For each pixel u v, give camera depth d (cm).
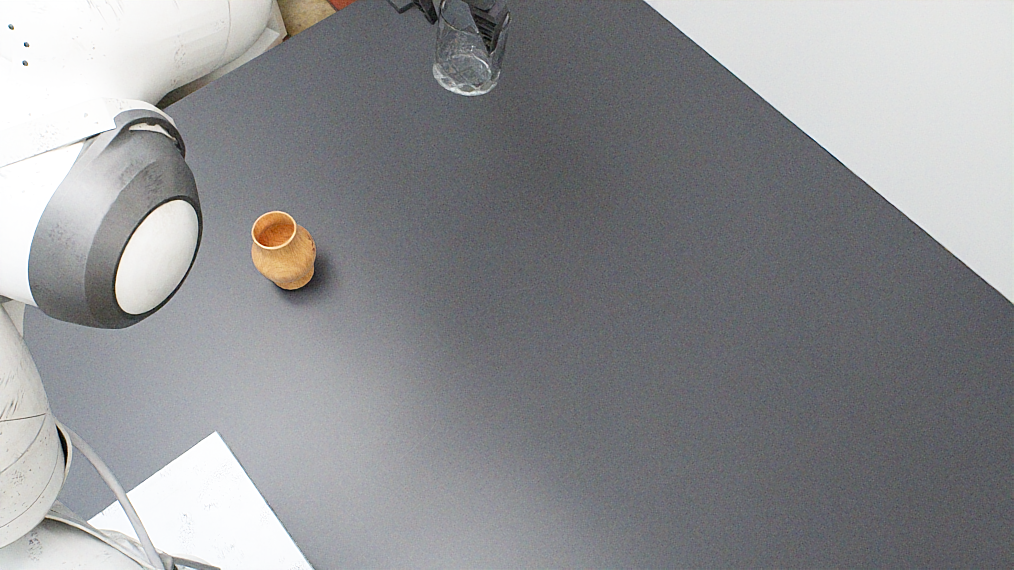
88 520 100.3
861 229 120.1
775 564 98.9
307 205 120.8
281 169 123.6
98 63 45.7
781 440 105.8
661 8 137.6
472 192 122.2
